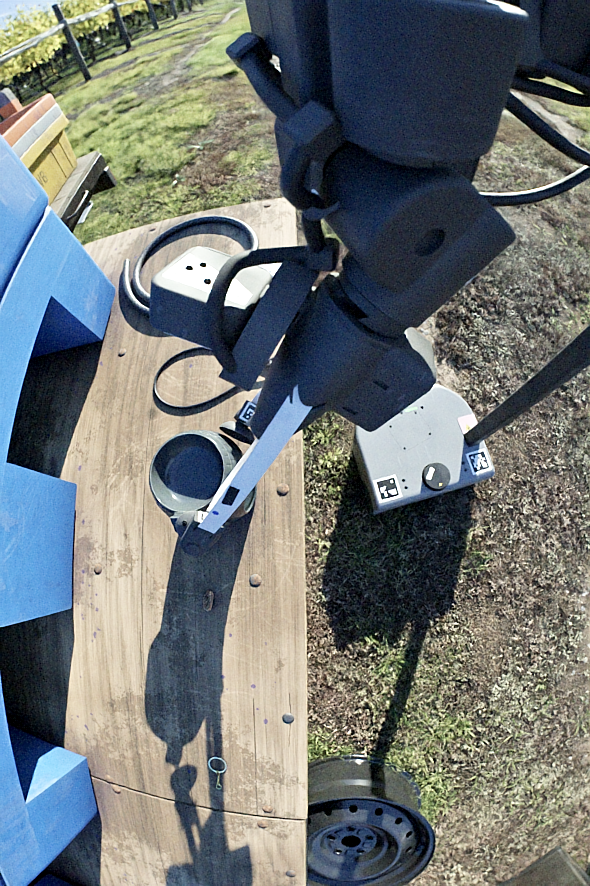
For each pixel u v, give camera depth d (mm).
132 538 416
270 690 351
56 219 332
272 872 275
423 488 790
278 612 373
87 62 4340
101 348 500
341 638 869
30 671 387
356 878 507
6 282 280
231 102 1744
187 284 126
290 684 350
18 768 259
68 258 372
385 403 158
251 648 366
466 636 823
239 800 314
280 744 332
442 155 54
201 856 290
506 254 1106
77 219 795
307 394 149
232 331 134
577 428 908
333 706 827
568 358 378
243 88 1805
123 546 415
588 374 933
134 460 442
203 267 137
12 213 253
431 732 763
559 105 1463
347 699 818
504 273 1081
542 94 73
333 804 610
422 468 801
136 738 349
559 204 1145
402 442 823
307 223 97
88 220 1500
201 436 305
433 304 113
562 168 1214
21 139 480
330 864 547
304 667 353
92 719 361
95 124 1945
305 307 138
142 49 3351
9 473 303
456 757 718
